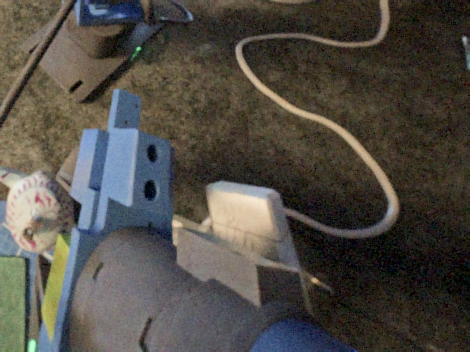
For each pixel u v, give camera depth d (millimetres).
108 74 267
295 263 84
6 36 315
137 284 59
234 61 285
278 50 290
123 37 265
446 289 187
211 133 248
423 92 260
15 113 266
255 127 249
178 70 283
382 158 231
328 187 222
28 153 245
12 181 185
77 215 219
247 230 87
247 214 88
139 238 77
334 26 303
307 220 206
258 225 84
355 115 251
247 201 89
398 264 195
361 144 238
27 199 151
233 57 288
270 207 84
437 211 210
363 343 175
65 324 68
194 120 255
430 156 230
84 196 103
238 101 263
